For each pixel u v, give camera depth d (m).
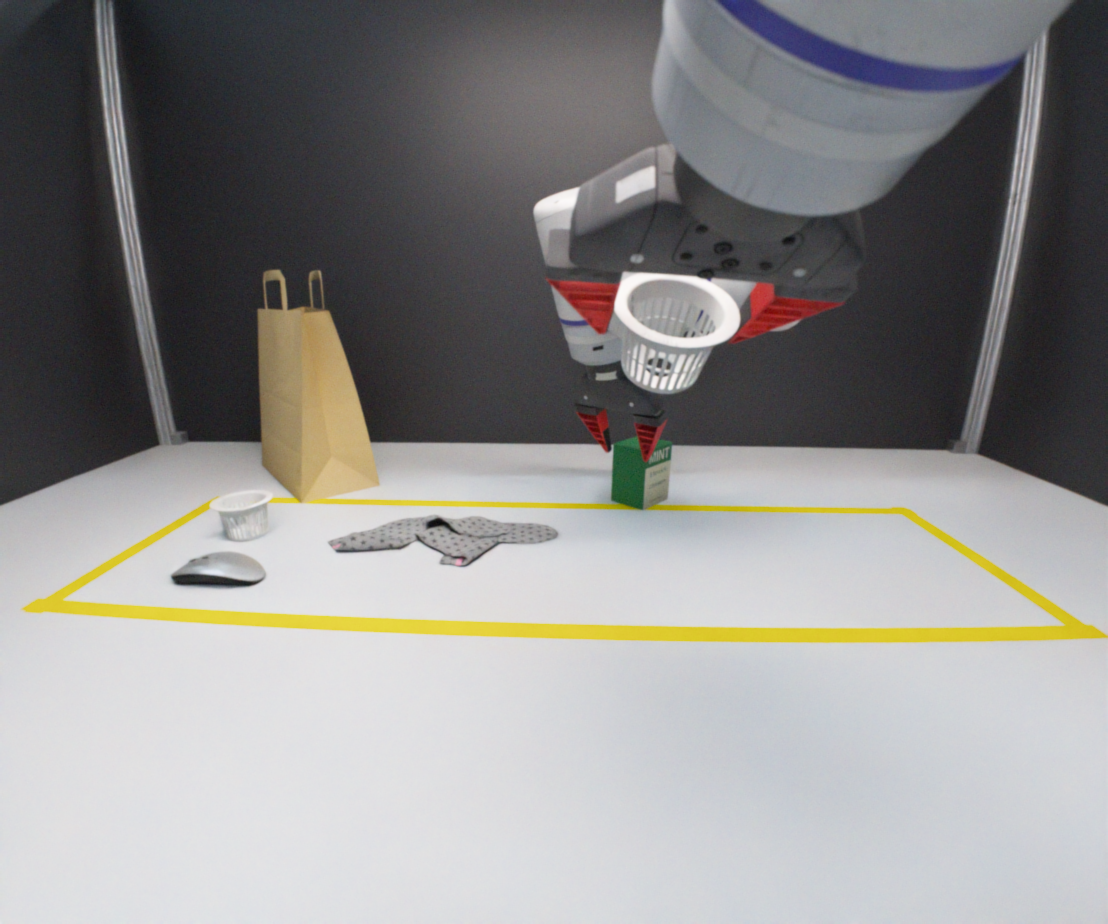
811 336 1.068
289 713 0.389
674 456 1.073
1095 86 0.753
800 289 0.261
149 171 1.017
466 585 0.577
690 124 0.151
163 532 0.708
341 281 1.077
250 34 0.929
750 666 0.443
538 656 0.459
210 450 1.134
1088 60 0.756
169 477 0.949
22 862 0.260
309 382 0.799
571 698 0.408
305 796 0.320
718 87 0.132
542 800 0.320
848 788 0.322
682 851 0.287
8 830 0.278
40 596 0.539
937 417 1.107
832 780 0.329
